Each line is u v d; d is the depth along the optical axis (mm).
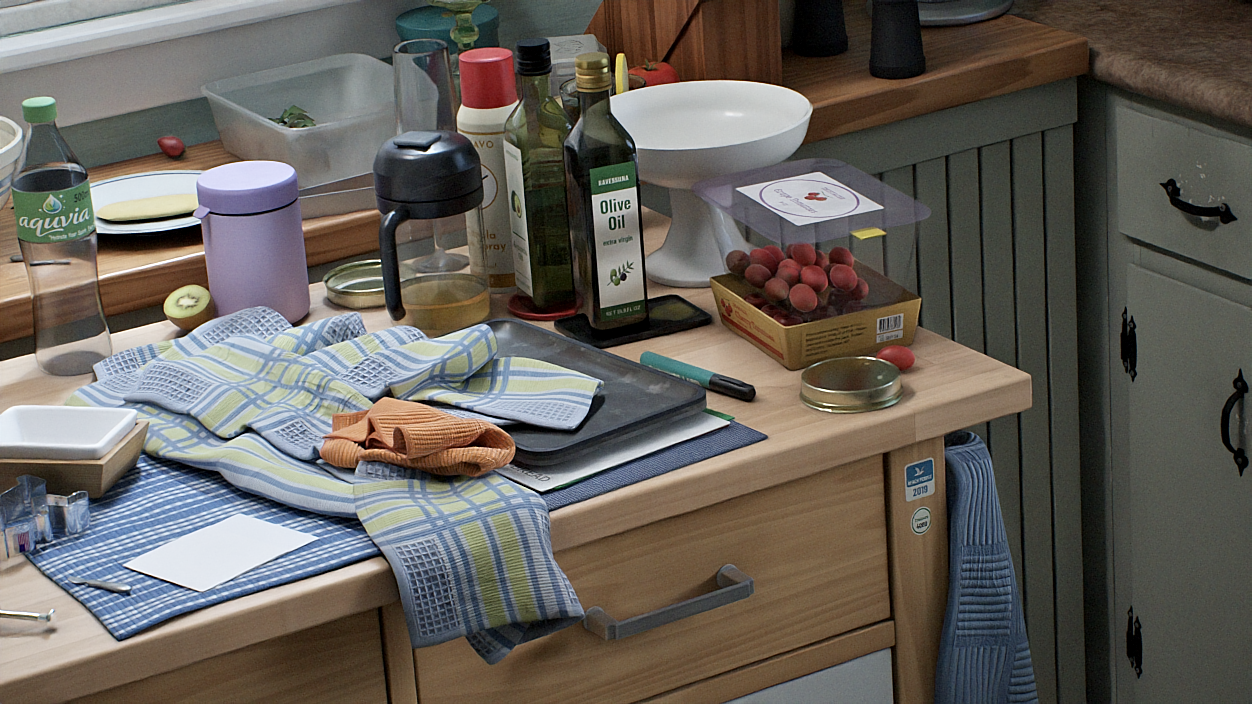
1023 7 3914
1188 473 3781
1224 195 3607
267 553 2590
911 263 3691
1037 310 3805
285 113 3469
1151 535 3870
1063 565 3934
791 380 2872
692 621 2769
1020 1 3940
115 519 2678
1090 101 3788
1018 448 3857
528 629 2636
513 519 2590
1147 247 3765
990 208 3727
